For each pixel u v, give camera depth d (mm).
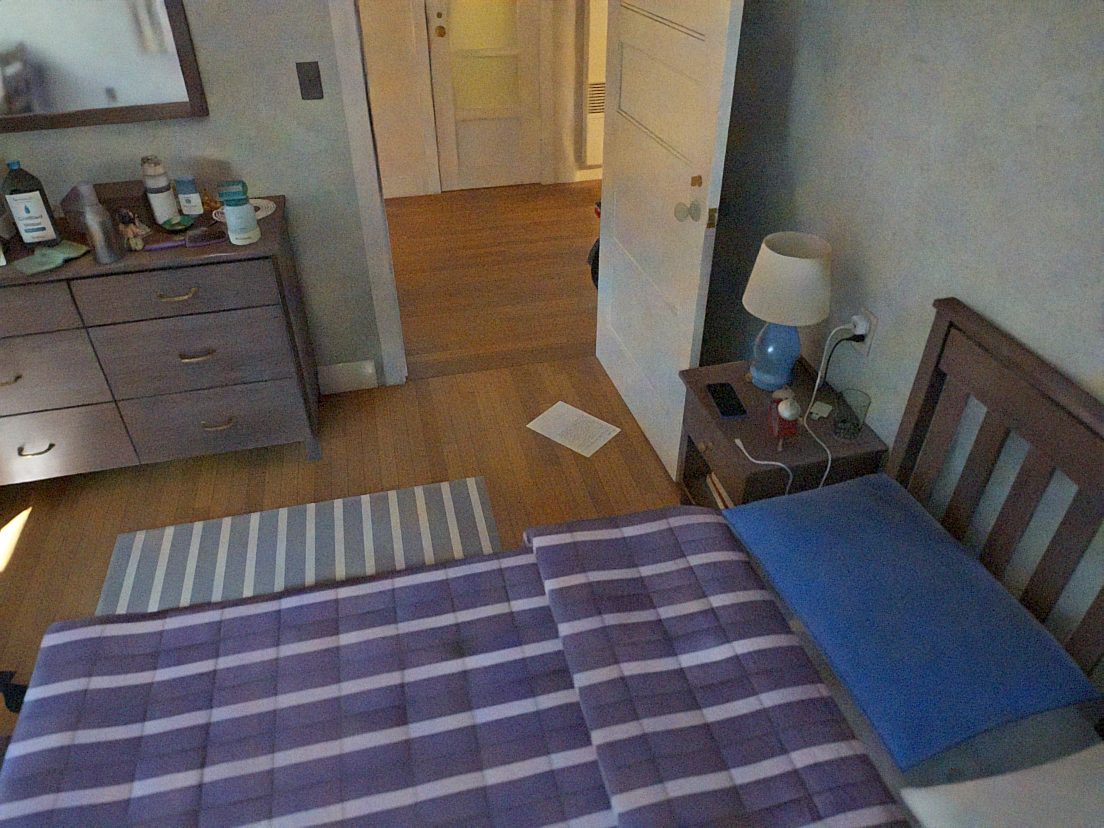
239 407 2507
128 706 1298
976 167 1475
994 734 1279
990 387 1455
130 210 2315
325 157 2563
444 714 1291
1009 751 1253
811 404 1959
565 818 1148
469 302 3705
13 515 2497
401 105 4549
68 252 2170
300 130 2494
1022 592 1453
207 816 1145
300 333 2596
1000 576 1513
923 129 1602
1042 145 1317
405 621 1453
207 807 1156
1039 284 1370
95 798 1161
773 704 1273
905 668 1242
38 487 2611
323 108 2473
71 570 2303
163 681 1342
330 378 3034
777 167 2209
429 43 4391
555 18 4482
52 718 1264
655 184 2361
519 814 1153
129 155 2404
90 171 2401
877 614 1314
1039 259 1361
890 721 1199
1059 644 1310
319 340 2944
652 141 2328
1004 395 1423
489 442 2822
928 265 1651
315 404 2741
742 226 2478
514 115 4750
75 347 2252
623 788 1145
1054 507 1407
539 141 4884
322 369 3002
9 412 2313
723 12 1793
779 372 2010
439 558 2348
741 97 2355
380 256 2795
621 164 2617
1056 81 1268
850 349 1987
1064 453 1306
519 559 1584
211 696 1316
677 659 1350
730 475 1919
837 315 2023
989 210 1459
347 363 3021
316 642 1413
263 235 2298
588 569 1509
